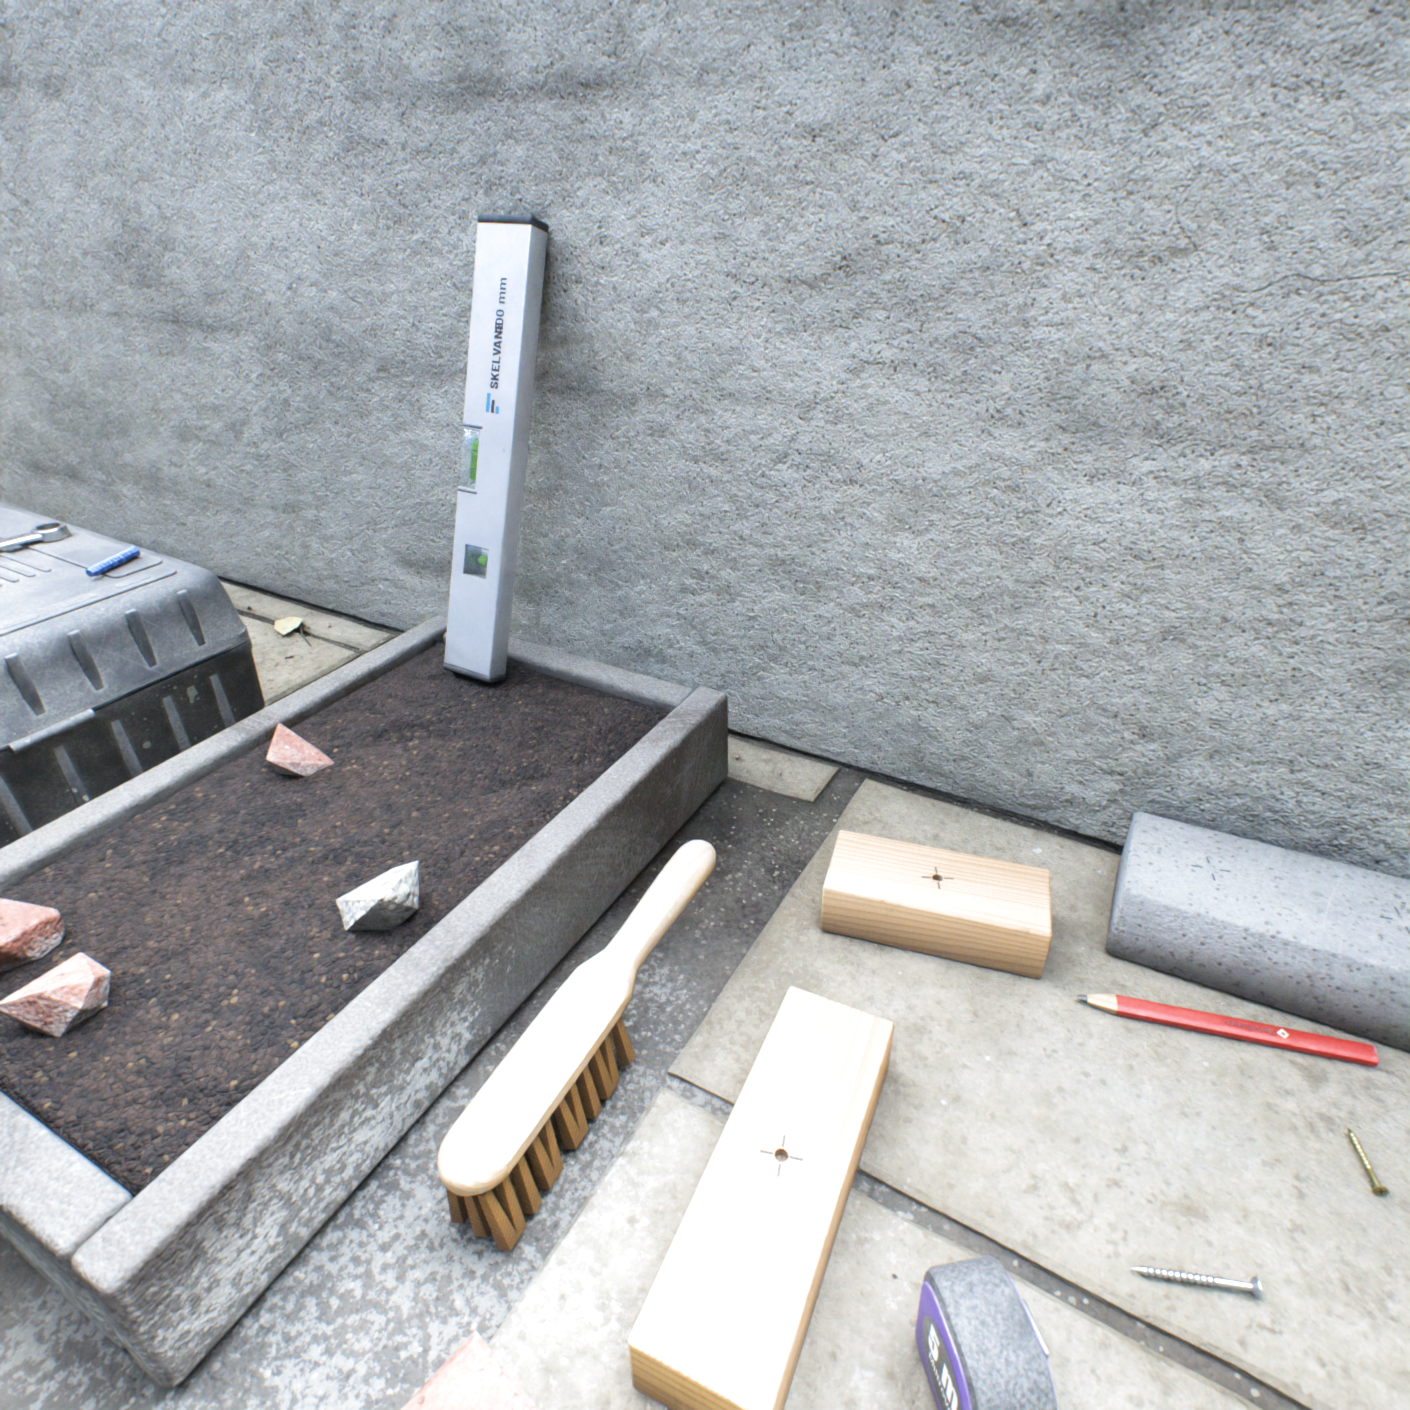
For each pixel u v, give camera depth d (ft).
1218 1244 1.607
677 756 2.425
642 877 2.439
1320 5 1.573
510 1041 1.998
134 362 3.735
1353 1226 1.633
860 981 2.101
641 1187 1.697
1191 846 2.170
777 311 2.276
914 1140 1.769
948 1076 1.886
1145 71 1.718
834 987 2.088
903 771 2.750
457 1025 1.840
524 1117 1.584
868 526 2.413
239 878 2.042
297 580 3.895
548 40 2.254
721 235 2.258
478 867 2.059
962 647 2.441
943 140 1.922
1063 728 2.410
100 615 2.460
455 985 1.799
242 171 2.954
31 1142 1.474
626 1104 1.863
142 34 2.895
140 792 2.275
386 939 1.870
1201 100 1.695
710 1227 1.487
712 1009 2.048
